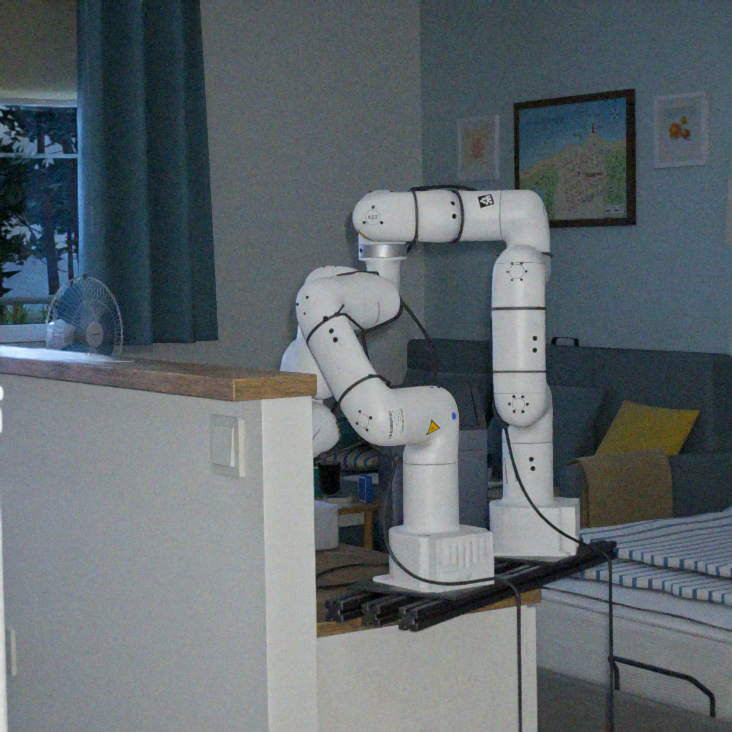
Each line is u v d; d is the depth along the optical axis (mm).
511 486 2858
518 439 2845
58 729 3061
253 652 2493
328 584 2817
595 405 6829
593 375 6948
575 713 4133
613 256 7092
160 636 2726
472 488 5590
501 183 7655
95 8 6932
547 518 2821
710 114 6614
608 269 7120
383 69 7987
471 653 2690
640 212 6950
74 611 2982
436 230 2805
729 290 6580
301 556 2485
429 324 8141
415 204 2798
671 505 6174
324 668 2547
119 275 7173
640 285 6972
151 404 2711
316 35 7788
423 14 8056
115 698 2868
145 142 7062
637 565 4432
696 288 6720
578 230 7257
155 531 2722
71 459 2961
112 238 7185
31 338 7160
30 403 3088
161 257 7253
